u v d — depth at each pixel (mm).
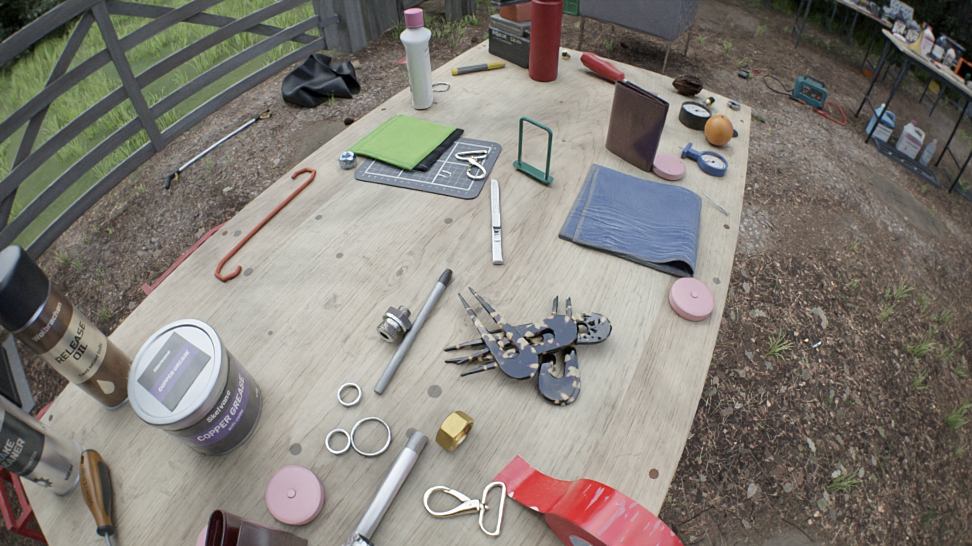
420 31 583
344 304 430
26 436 235
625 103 516
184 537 274
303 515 286
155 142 1958
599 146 596
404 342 389
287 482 302
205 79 2085
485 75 757
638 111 506
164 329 312
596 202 505
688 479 1018
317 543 283
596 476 313
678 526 938
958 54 2850
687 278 421
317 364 386
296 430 344
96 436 325
